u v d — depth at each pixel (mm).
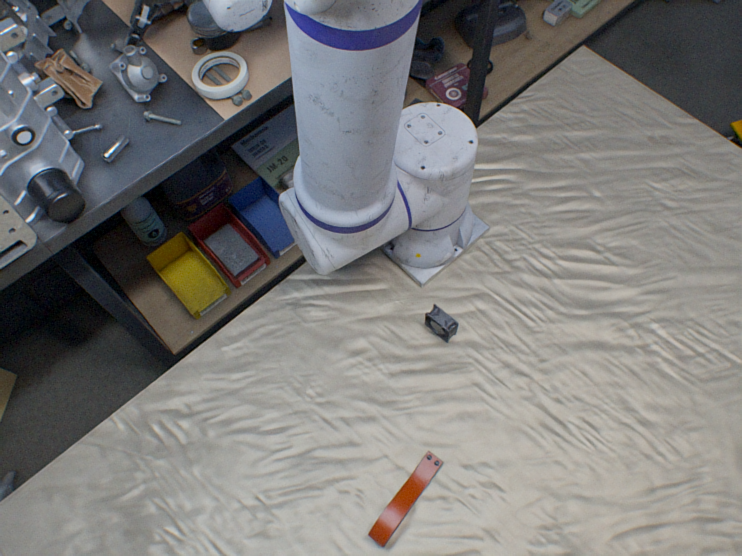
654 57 2489
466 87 2147
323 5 473
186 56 1216
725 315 1173
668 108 1402
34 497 1079
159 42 1236
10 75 900
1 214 912
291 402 1134
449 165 990
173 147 1116
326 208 900
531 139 1379
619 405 1106
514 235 1271
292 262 1914
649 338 1159
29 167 994
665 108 1402
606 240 1257
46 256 1063
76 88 1144
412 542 1020
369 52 564
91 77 1155
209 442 1108
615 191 1308
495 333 1177
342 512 1045
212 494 1068
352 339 1185
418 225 1125
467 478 1061
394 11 525
